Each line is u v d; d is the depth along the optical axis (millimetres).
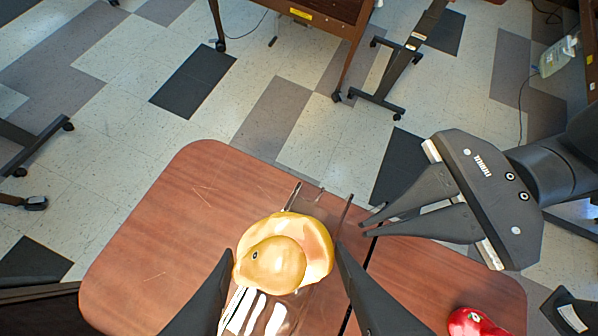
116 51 1555
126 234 406
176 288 382
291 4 1126
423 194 194
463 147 199
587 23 1375
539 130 1636
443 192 193
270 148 1386
